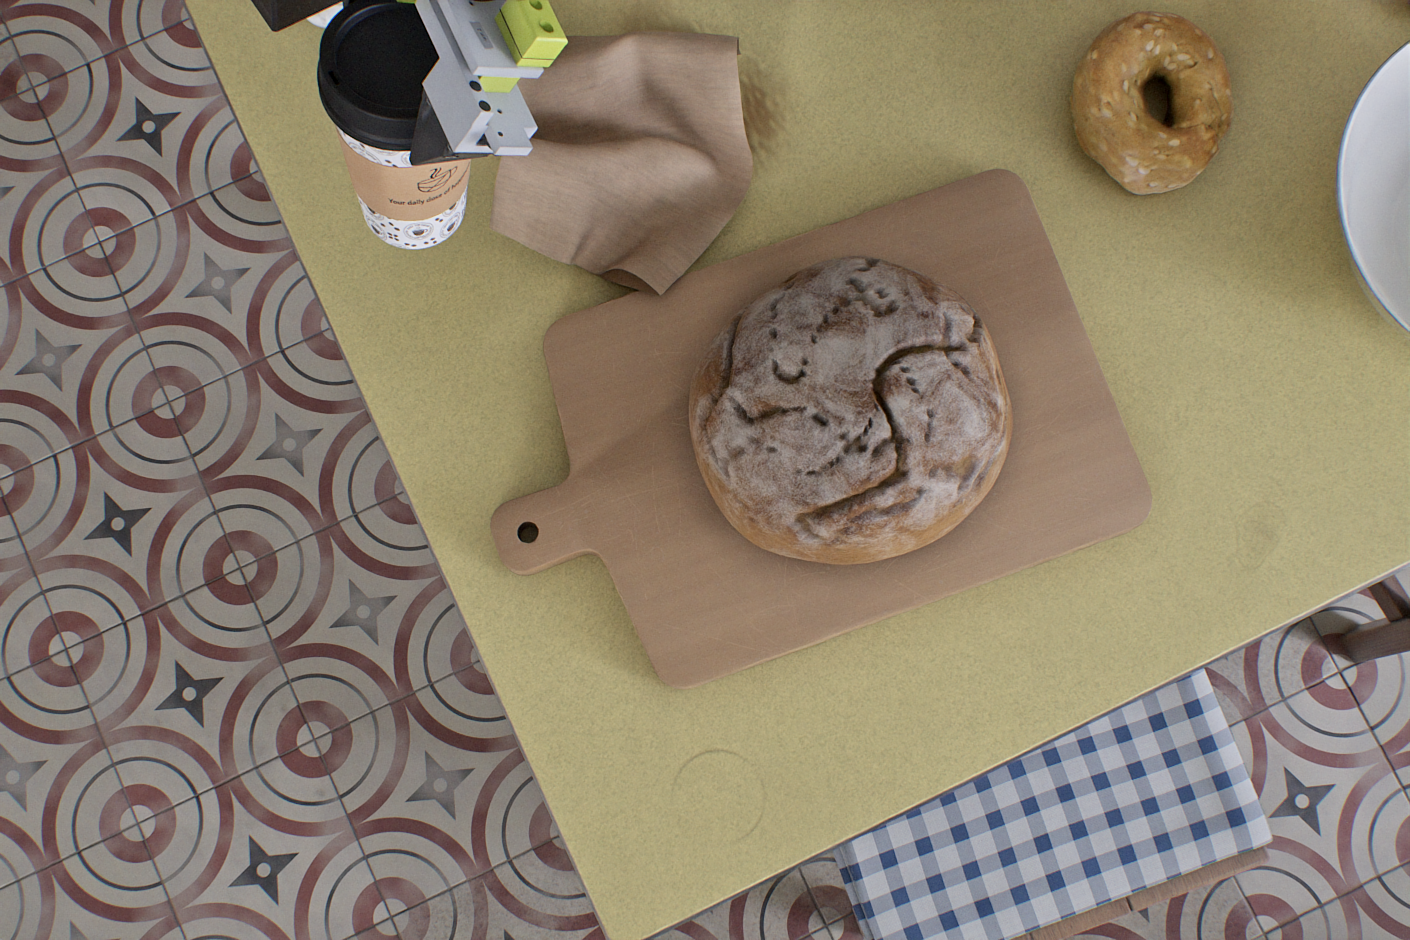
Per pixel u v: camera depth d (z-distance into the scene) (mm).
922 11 1210
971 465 1065
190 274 1973
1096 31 1207
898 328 1058
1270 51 1203
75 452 1937
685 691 1128
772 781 1118
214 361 1954
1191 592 1137
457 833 1860
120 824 1865
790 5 1212
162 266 1975
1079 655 1130
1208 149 1155
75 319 1965
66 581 1912
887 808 1114
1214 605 1135
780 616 1114
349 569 1912
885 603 1115
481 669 1891
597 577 1142
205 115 2006
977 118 1196
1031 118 1196
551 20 874
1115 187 1186
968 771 1118
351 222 1187
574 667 1132
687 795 1117
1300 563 1140
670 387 1142
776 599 1116
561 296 1176
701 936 1839
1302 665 1884
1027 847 1412
